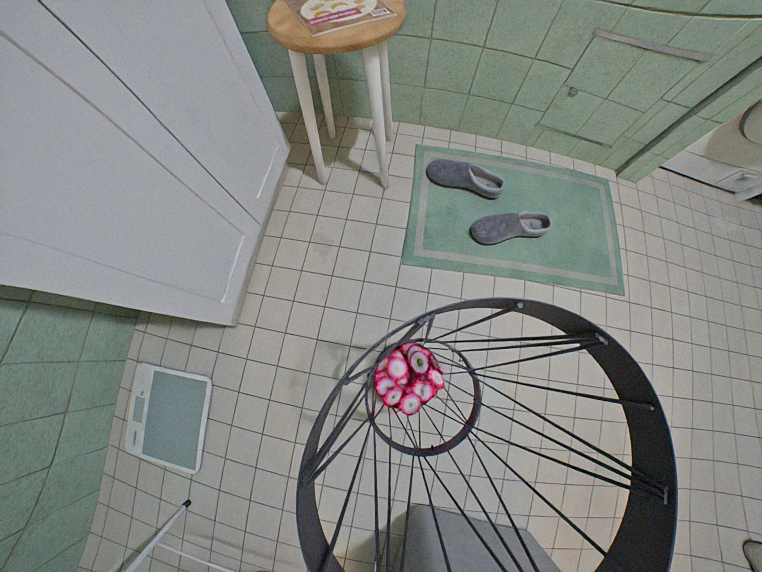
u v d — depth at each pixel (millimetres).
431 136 851
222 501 606
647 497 104
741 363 672
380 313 717
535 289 730
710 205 809
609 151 757
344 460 634
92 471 576
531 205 786
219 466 627
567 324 124
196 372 681
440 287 732
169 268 404
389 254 755
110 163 262
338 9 366
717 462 607
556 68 557
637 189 816
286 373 682
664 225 784
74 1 191
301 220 780
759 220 797
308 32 355
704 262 753
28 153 186
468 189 785
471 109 755
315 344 700
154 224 355
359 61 658
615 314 713
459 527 533
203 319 506
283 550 580
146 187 325
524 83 625
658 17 400
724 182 784
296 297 727
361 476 626
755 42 409
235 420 654
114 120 246
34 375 437
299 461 633
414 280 737
